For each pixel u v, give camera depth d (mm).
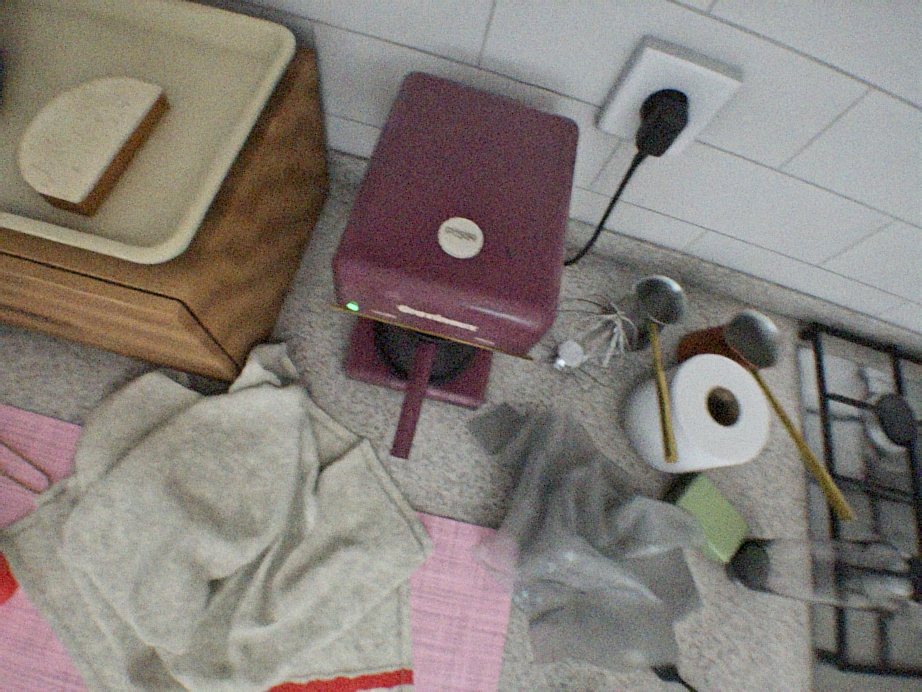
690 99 349
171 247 265
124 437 381
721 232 502
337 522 417
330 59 404
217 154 316
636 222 518
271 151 347
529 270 289
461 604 413
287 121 361
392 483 440
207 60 345
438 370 428
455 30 357
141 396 403
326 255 516
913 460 521
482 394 460
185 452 370
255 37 349
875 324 578
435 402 479
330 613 381
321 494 401
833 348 605
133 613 317
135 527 343
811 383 572
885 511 525
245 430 403
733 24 306
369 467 441
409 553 407
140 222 287
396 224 283
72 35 332
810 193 424
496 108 335
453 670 392
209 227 298
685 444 419
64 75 318
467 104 331
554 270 294
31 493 379
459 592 416
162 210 293
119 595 333
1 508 370
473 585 420
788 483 519
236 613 352
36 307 327
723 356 494
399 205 289
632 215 509
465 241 283
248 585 363
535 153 326
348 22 367
